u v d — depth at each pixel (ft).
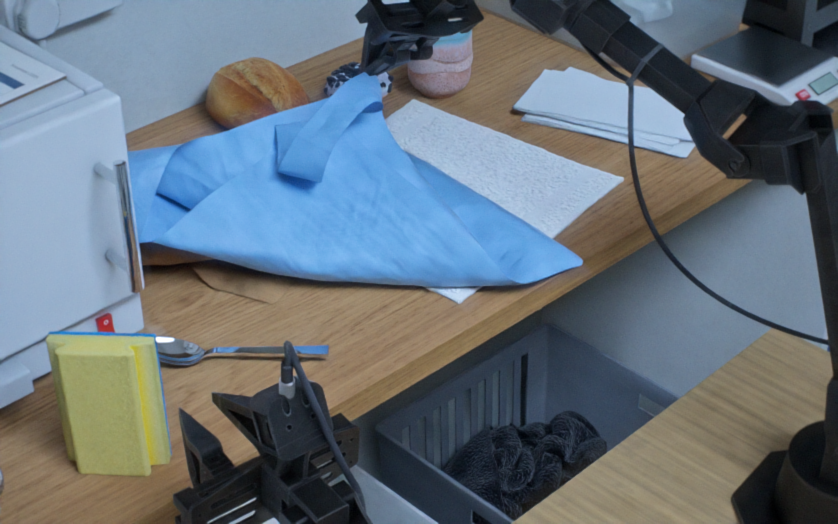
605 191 5.349
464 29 4.798
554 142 5.679
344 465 3.422
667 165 5.528
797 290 6.895
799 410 5.337
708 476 5.052
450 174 5.462
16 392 4.246
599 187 5.370
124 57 5.631
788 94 5.880
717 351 7.459
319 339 4.651
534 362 8.258
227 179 4.815
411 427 7.687
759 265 7.016
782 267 6.911
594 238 5.116
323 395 3.376
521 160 5.540
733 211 7.006
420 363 4.587
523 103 5.838
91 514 3.993
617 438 8.131
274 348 4.546
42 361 4.383
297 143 4.749
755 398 5.400
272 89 5.582
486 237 5.005
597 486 5.022
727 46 6.202
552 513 4.916
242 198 4.783
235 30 5.969
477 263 4.729
